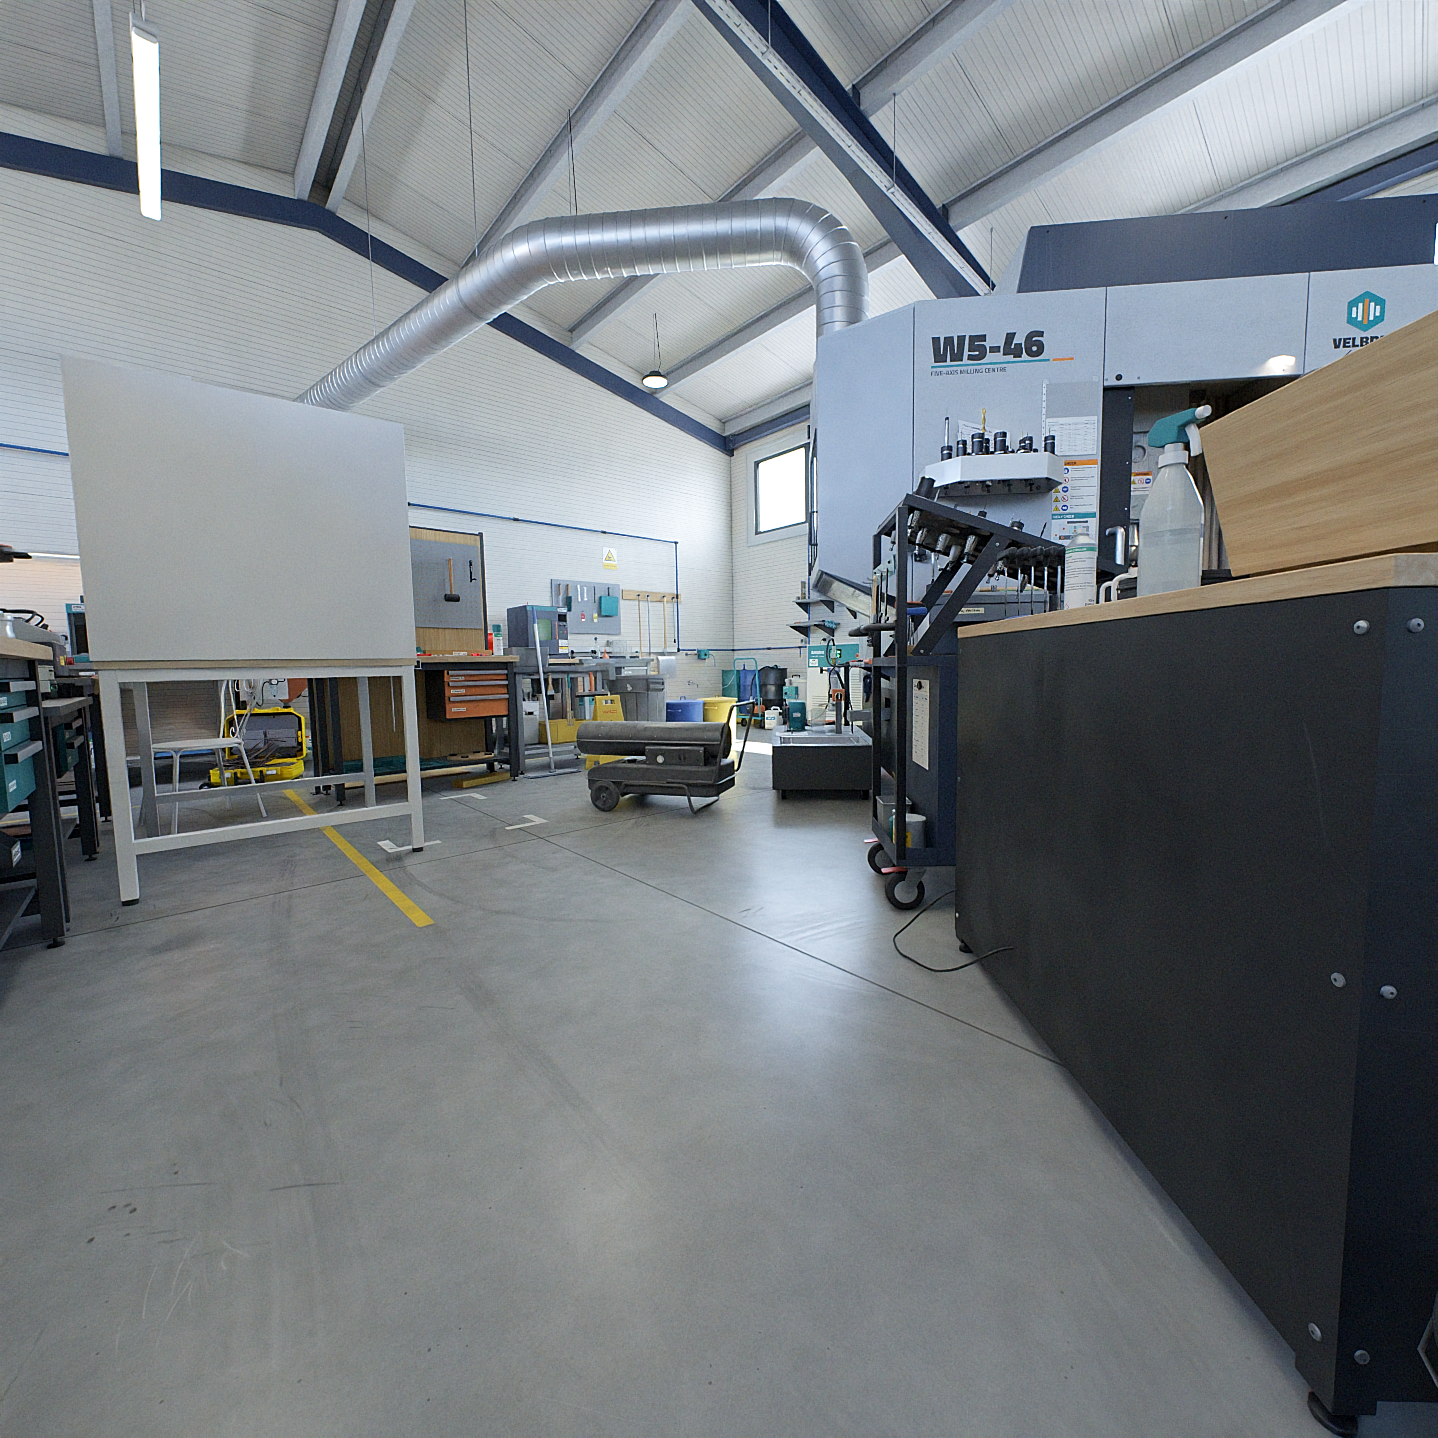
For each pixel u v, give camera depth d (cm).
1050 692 120.3
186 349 508.3
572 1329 76.8
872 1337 75.3
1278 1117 70.0
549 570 725.6
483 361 664.4
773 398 809.1
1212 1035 79.7
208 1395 70.5
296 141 514.0
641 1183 98.3
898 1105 114.6
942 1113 112.3
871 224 532.4
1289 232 258.9
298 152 525.7
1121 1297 79.5
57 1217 94.1
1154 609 89.3
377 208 582.3
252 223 531.9
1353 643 60.6
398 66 450.2
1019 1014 143.2
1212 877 79.3
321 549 249.4
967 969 164.5
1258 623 71.7
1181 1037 85.4
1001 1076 122.0
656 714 555.4
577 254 333.2
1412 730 58.1
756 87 433.7
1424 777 58.4
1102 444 273.4
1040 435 271.2
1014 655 135.9
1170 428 93.3
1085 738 108.2
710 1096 117.9
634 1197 95.8
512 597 698.2
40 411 457.3
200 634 227.6
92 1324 78.5
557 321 713.0
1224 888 77.4
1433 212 253.5
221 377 523.5
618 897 220.3
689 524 857.6
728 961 171.3
